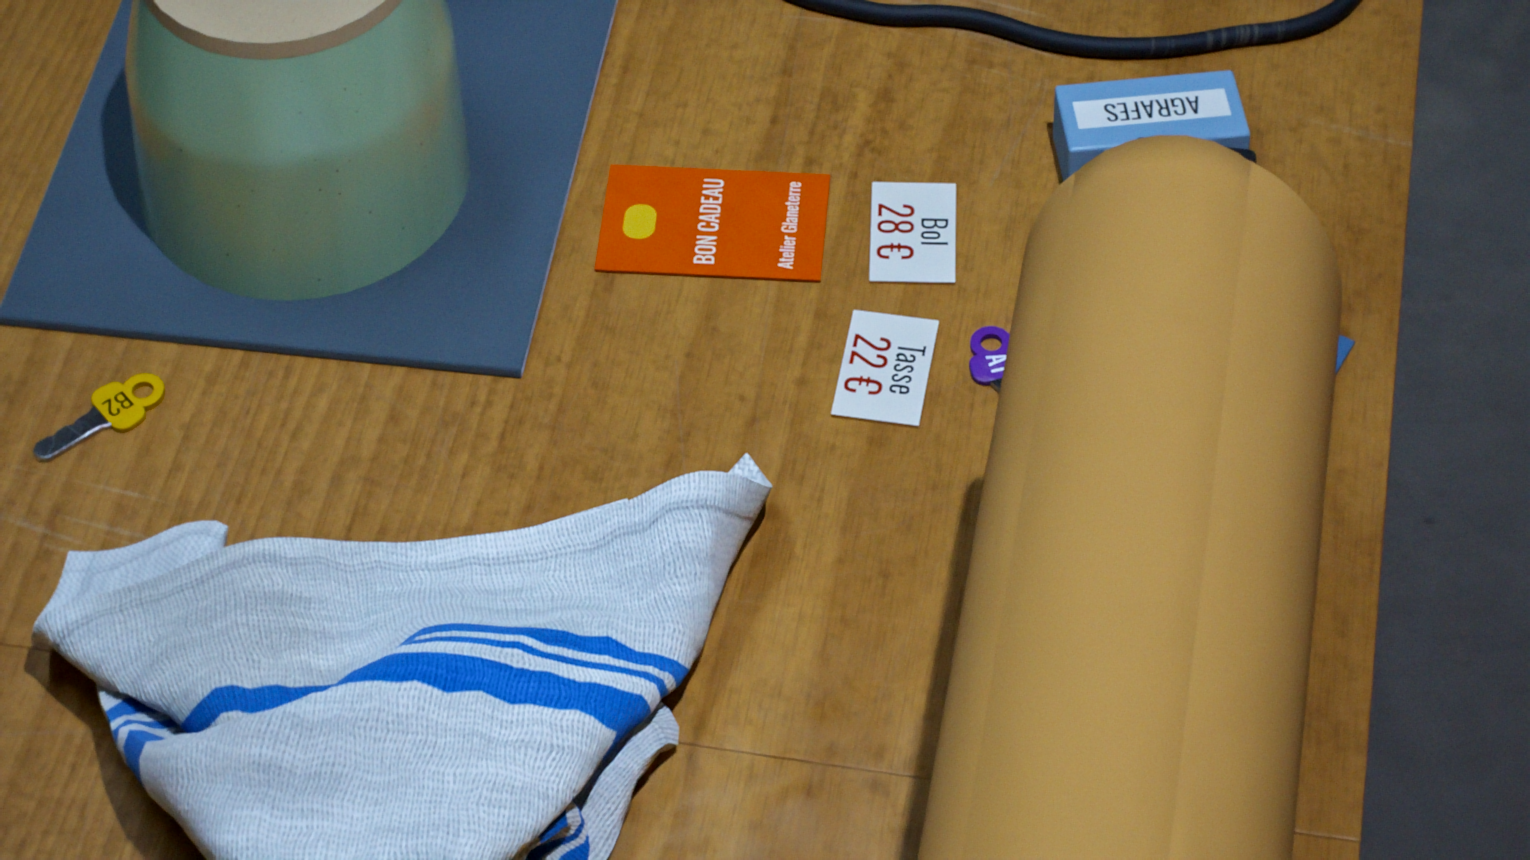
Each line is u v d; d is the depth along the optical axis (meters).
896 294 1.363
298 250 1.348
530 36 1.461
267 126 1.319
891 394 1.325
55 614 1.223
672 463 1.306
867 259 1.376
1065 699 0.998
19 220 1.399
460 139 1.385
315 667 1.202
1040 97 1.437
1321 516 1.108
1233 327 1.102
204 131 1.326
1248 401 1.086
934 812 1.015
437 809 1.149
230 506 1.296
